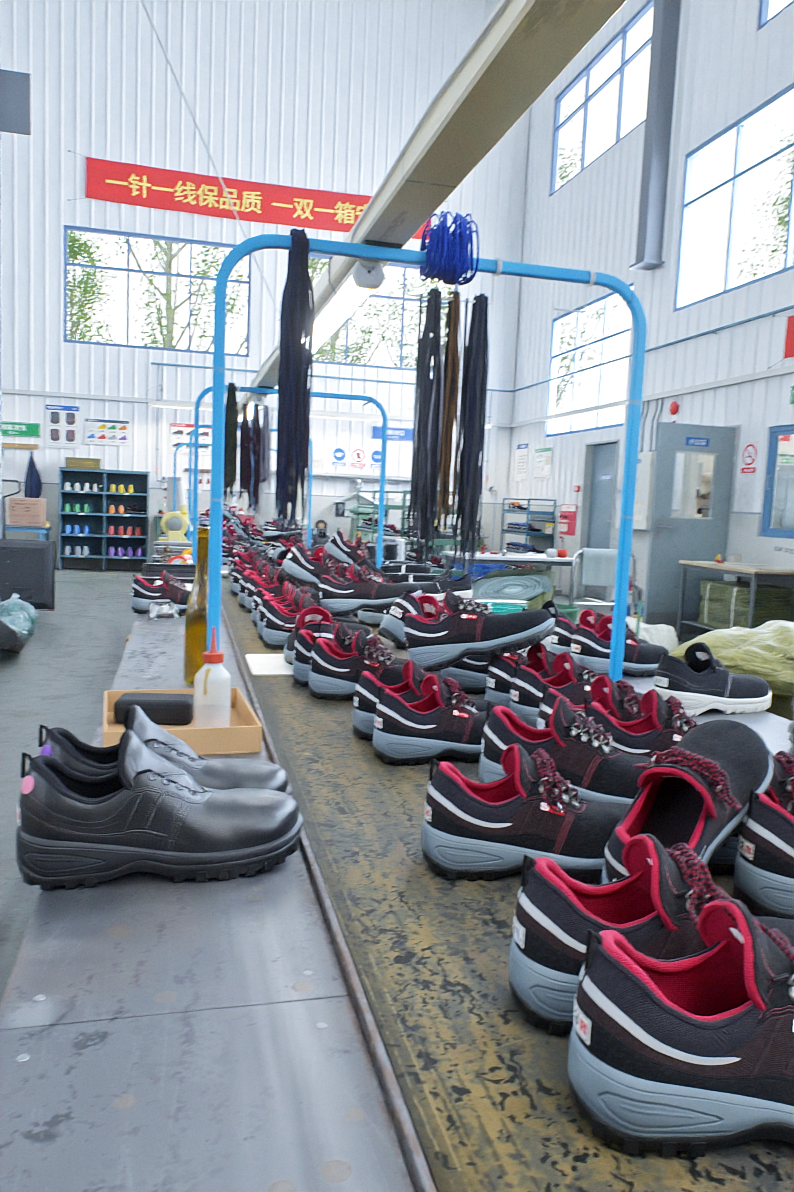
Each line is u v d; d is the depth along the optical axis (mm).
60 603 8815
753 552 8085
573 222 11977
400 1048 682
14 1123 584
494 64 1063
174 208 12402
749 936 585
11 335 12130
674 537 8295
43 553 7816
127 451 12683
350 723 1665
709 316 8830
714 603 7661
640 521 9704
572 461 11868
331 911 878
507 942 855
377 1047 663
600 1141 591
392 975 787
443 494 1909
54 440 12406
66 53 11884
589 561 6235
